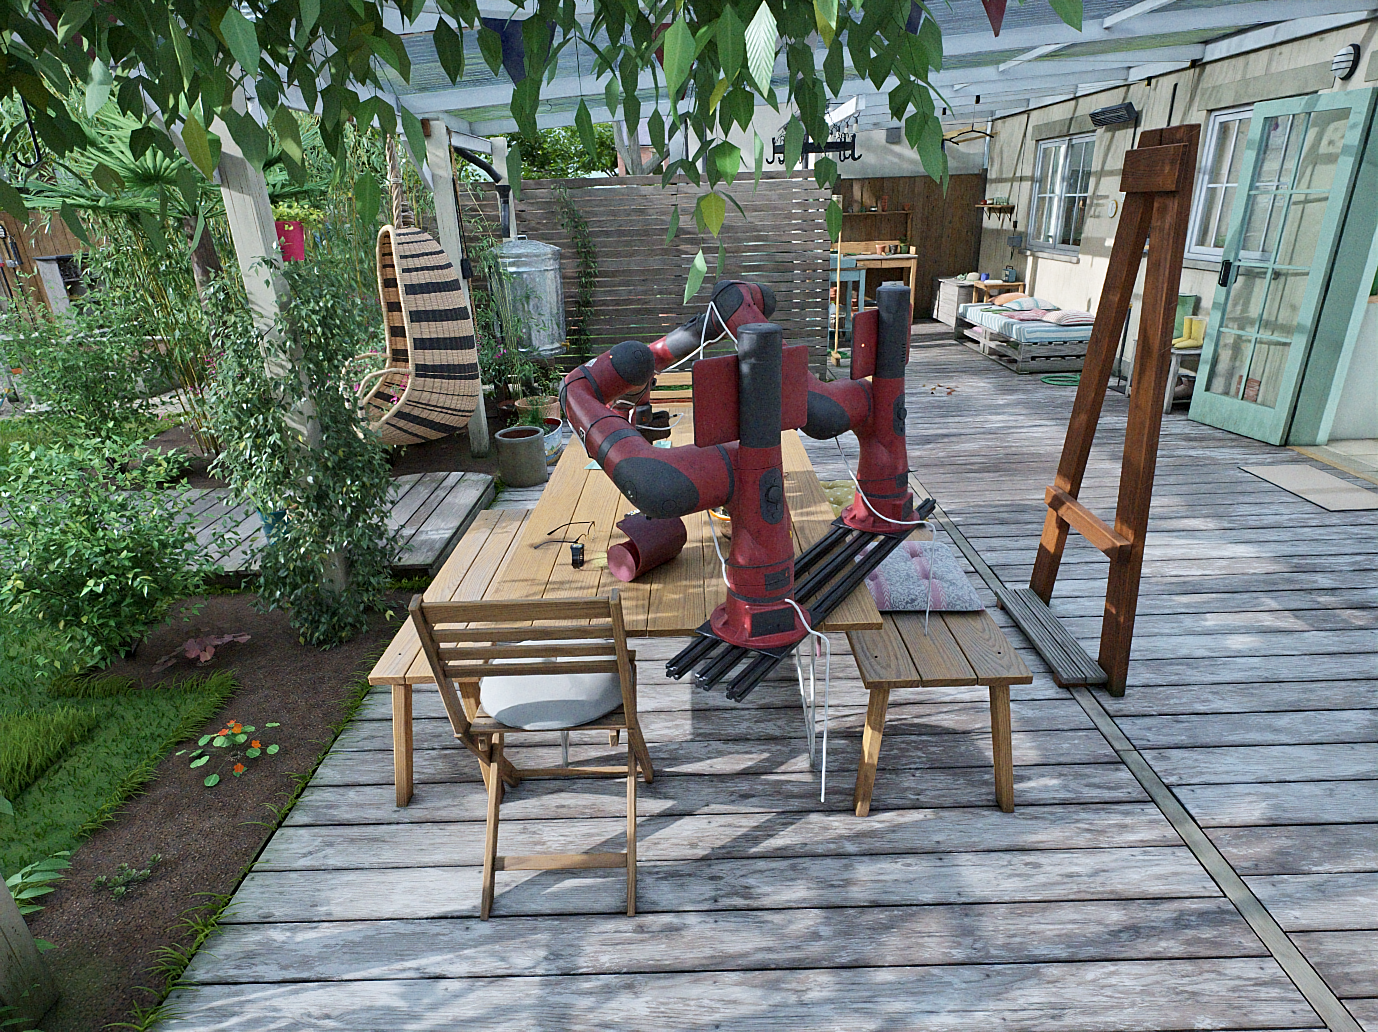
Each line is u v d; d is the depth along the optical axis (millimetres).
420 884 1998
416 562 3565
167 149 1043
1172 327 2279
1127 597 2519
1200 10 4180
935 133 924
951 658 2068
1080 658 2743
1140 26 4208
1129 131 6671
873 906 1896
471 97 4333
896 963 1747
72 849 2157
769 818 2168
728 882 1969
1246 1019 1602
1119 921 1824
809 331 6962
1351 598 3178
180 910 1952
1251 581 3343
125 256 4829
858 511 2086
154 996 1738
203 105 1184
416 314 4204
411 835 2157
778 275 6779
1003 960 1744
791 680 2790
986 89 6612
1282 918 1816
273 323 2776
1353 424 5060
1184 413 5800
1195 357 5640
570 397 1672
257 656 3066
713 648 1591
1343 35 4468
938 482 4619
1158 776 2272
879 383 1955
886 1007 1653
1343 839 2028
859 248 10195
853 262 8138
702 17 964
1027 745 2412
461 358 4442
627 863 1929
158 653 3115
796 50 832
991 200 9555
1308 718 2484
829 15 675
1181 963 1722
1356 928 1788
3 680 2972
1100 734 2448
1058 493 2885
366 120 861
